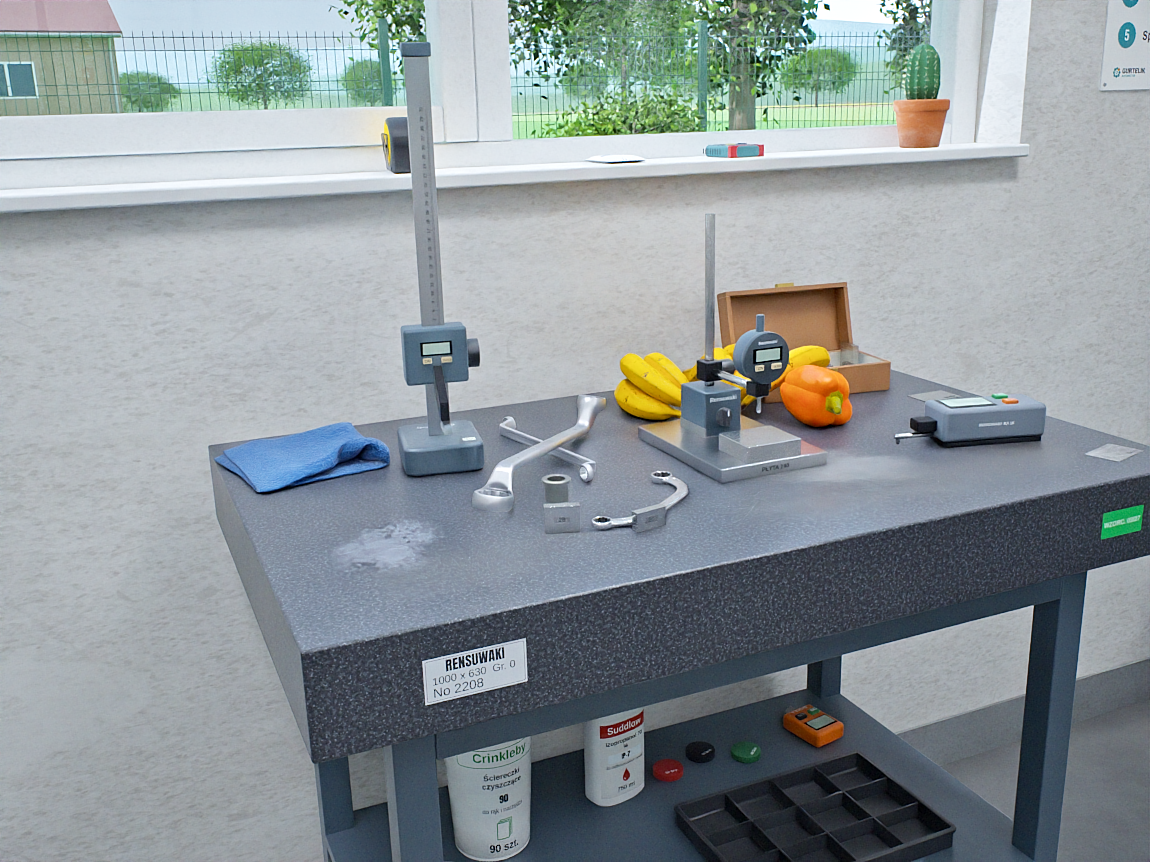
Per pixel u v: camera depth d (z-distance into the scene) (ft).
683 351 5.625
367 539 3.560
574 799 5.111
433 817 3.372
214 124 4.769
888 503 3.748
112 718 4.894
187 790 5.116
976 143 6.377
